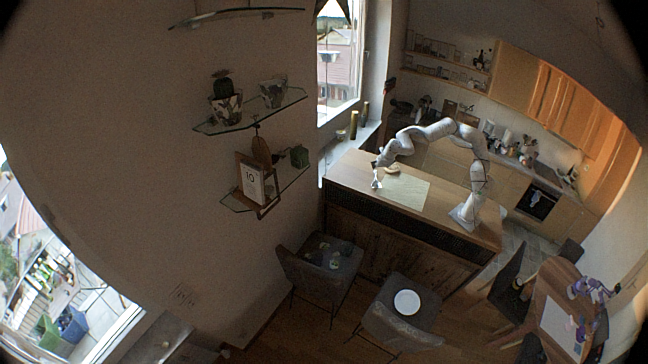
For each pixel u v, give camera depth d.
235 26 0.526
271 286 1.465
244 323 1.299
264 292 1.401
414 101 2.816
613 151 0.687
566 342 0.517
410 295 1.172
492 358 1.167
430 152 2.580
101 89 0.289
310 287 1.166
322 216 1.716
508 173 2.026
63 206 0.274
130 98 0.369
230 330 1.164
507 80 1.613
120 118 0.366
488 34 1.607
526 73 1.394
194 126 0.577
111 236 0.424
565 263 1.006
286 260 1.057
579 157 1.449
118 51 0.282
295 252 1.616
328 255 1.430
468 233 1.058
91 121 0.297
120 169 0.411
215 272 0.891
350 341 1.549
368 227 1.497
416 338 0.729
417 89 2.678
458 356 1.291
